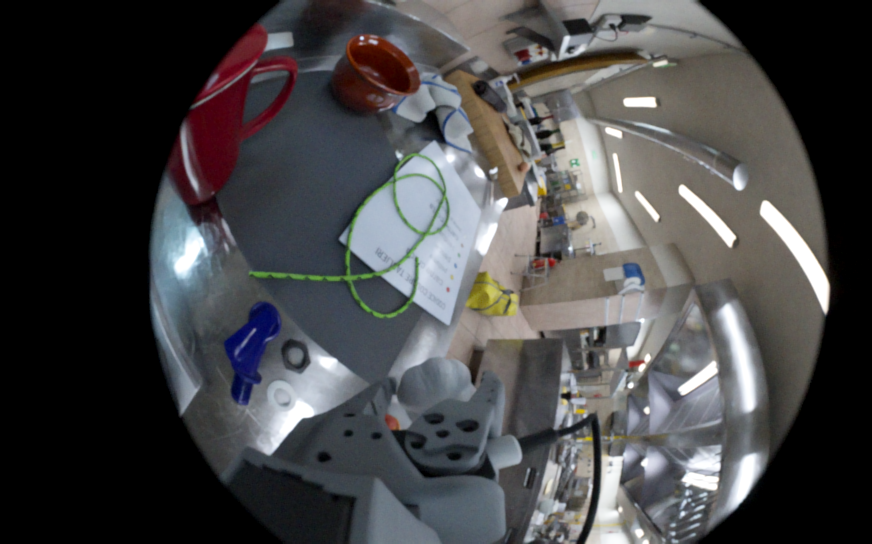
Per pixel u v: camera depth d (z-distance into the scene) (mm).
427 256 288
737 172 436
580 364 4734
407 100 248
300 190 126
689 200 1526
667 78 804
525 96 2366
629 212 4856
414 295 247
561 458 1072
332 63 111
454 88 274
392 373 206
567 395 1190
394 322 224
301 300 126
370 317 195
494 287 1691
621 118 2840
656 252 2498
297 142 111
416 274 259
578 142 5420
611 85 2356
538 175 1354
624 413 4392
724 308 730
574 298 2745
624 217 4952
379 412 68
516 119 1035
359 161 192
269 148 82
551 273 3327
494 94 512
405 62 169
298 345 112
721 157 549
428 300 276
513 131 701
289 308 113
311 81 95
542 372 1362
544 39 398
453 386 93
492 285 1669
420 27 148
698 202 1334
